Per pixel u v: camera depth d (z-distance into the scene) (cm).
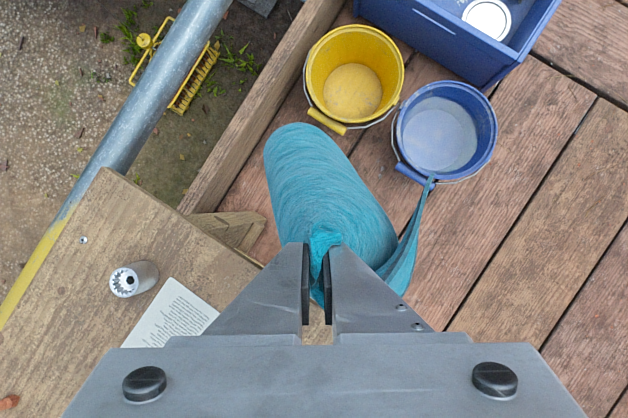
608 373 120.9
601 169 121.1
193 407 6.4
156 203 47.8
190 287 47.5
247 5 377.4
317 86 117.7
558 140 121.8
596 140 121.1
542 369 6.9
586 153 121.3
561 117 121.8
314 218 17.2
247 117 109.2
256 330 10.3
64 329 48.5
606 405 121.0
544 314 122.1
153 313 47.7
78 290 48.4
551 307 122.0
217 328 10.4
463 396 6.4
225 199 128.5
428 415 6.1
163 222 47.7
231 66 380.4
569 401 6.3
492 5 109.0
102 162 60.8
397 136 106.3
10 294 62.2
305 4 108.1
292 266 13.8
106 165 60.9
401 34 120.1
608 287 120.9
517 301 122.7
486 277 123.3
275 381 6.8
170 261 47.7
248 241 107.6
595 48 121.2
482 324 123.3
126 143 61.0
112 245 48.1
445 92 110.5
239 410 6.3
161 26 355.9
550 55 122.0
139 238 47.9
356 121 107.0
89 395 6.6
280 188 27.2
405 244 20.5
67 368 48.5
